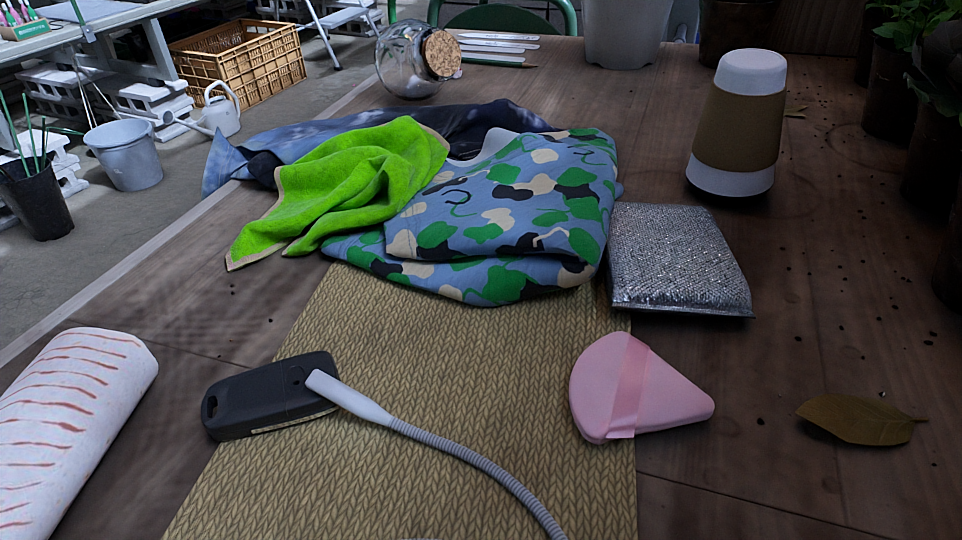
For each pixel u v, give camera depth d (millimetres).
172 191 2136
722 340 340
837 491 263
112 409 284
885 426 286
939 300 359
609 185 401
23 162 1868
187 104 2524
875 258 394
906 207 441
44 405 264
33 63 3415
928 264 387
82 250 1855
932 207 431
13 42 1870
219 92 2645
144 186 2155
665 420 279
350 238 410
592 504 258
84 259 1815
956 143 396
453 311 363
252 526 256
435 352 335
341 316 363
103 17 2073
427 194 420
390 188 405
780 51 721
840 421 287
